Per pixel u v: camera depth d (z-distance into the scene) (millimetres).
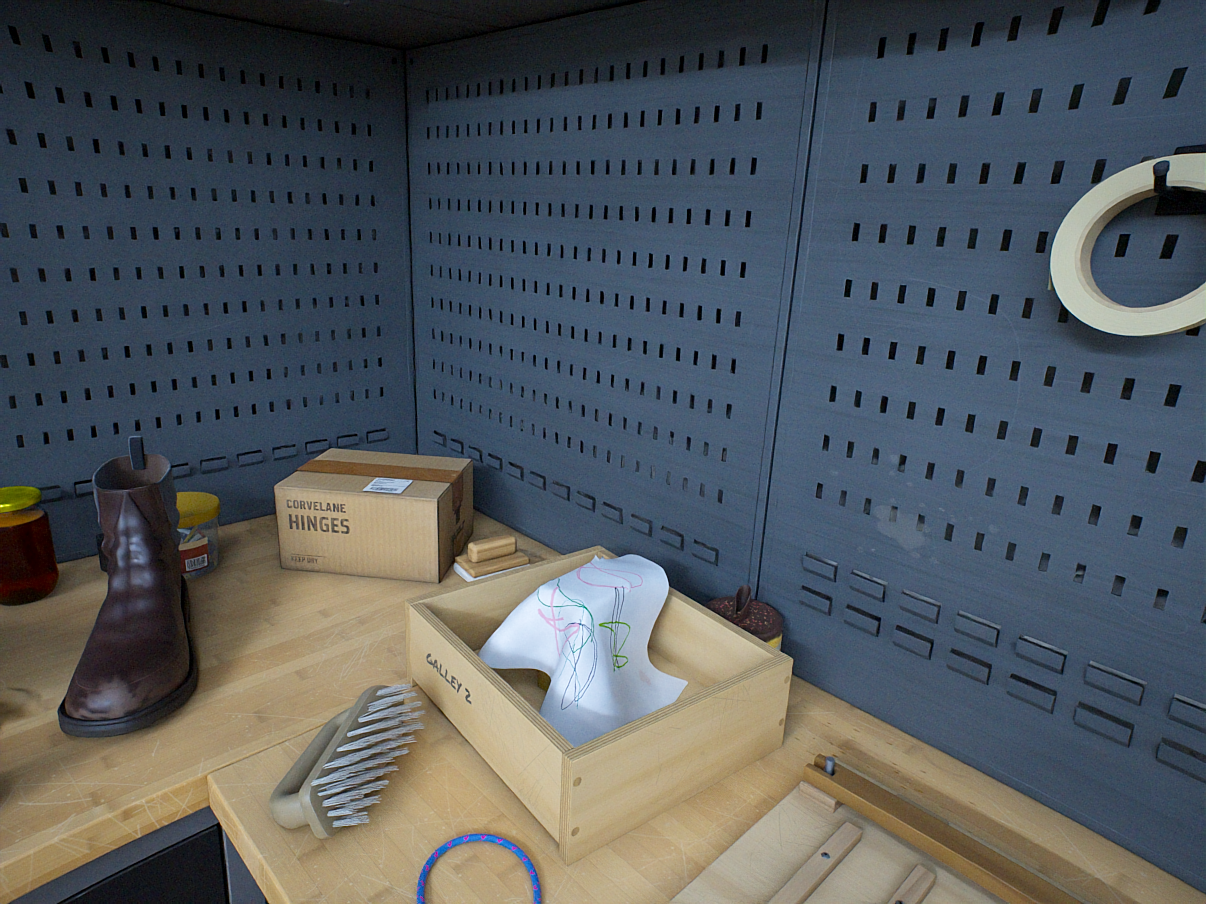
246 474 1186
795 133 742
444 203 1184
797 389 789
